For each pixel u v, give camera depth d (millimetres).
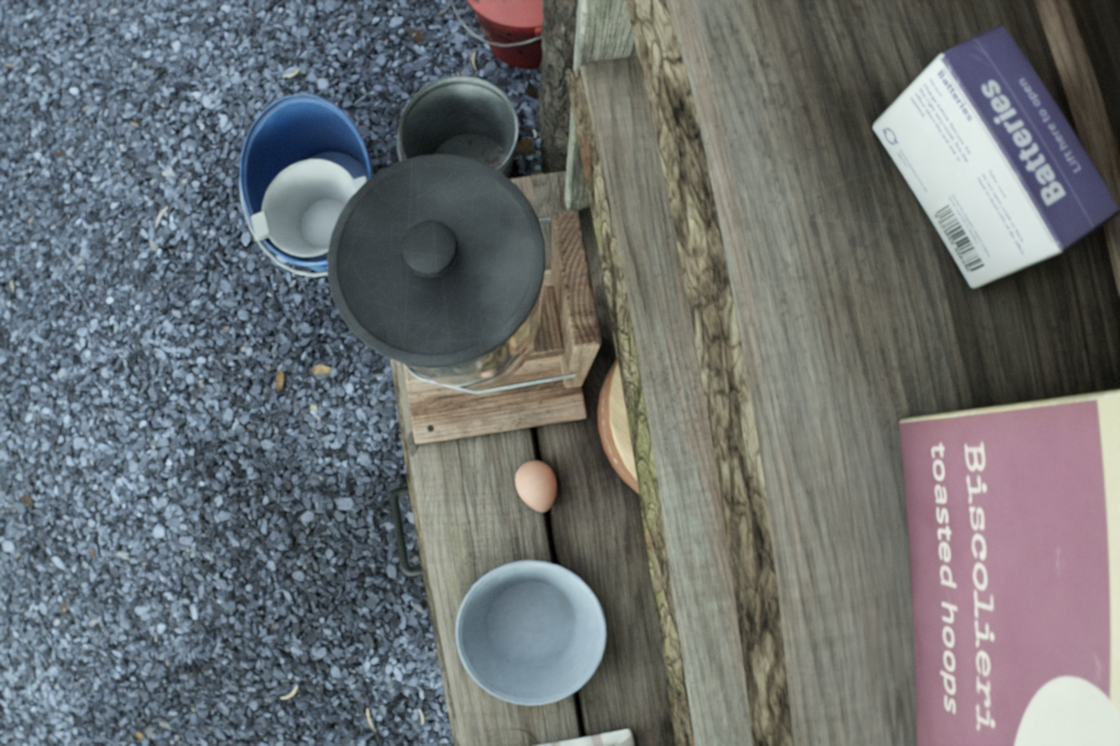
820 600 264
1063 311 273
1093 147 269
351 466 1776
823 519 266
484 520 898
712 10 281
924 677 251
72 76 1856
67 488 1764
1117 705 147
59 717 1734
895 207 276
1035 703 182
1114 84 281
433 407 898
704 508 534
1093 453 159
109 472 1767
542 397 900
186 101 1868
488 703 880
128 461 1777
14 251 1816
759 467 274
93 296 1811
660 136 296
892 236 275
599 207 565
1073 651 166
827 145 277
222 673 1736
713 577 530
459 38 1866
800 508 266
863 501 267
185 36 1865
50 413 1778
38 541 1753
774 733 271
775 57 280
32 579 1745
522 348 728
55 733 1716
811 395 269
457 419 897
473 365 675
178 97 1853
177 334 1801
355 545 1759
